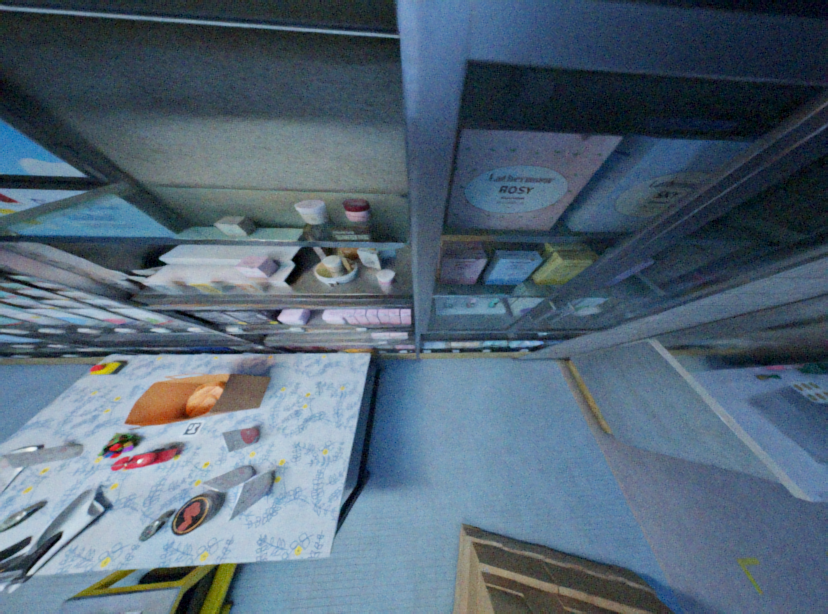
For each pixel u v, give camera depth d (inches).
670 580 38.43
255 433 32.37
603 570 37.34
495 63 6.51
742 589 38.03
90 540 24.87
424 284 19.22
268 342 43.24
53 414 33.97
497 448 51.94
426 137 8.18
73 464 29.69
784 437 30.70
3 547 24.25
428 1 5.34
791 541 42.59
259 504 27.59
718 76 6.76
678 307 27.94
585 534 42.12
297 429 33.85
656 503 45.87
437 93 6.98
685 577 38.75
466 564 36.42
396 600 35.73
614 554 40.39
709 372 37.88
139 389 37.25
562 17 5.61
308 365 41.79
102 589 27.49
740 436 31.48
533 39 5.95
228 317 30.44
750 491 47.98
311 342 44.06
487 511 43.91
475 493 45.84
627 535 42.26
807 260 16.88
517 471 48.86
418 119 7.63
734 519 44.56
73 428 32.72
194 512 25.36
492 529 42.10
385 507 43.72
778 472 28.13
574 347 52.75
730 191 10.60
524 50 6.14
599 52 6.21
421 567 38.34
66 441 31.52
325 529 26.25
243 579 36.63
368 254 25.83
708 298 25.31
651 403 43.53
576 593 31.67
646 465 50.69
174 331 34.29
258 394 35.98
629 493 46.88
